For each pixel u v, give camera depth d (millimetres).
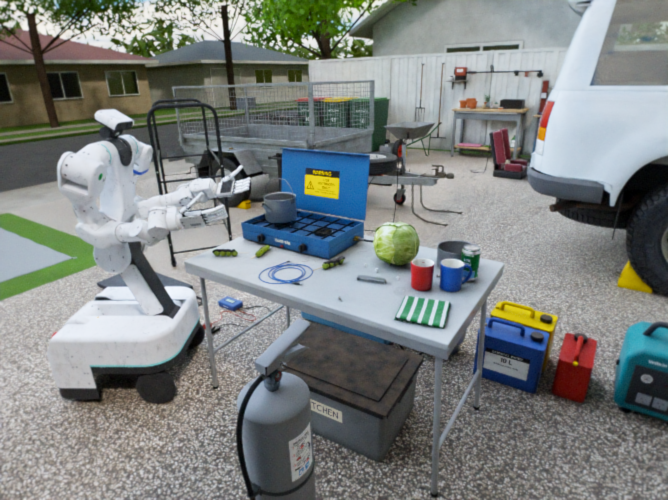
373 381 1677
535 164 3088
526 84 7190
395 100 8606
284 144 4510
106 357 1867
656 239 2656
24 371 2232
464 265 1474
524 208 4700
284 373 1226
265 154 4743
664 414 1727
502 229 4085
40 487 1572
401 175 4704
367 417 1578
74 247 3954
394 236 1601
